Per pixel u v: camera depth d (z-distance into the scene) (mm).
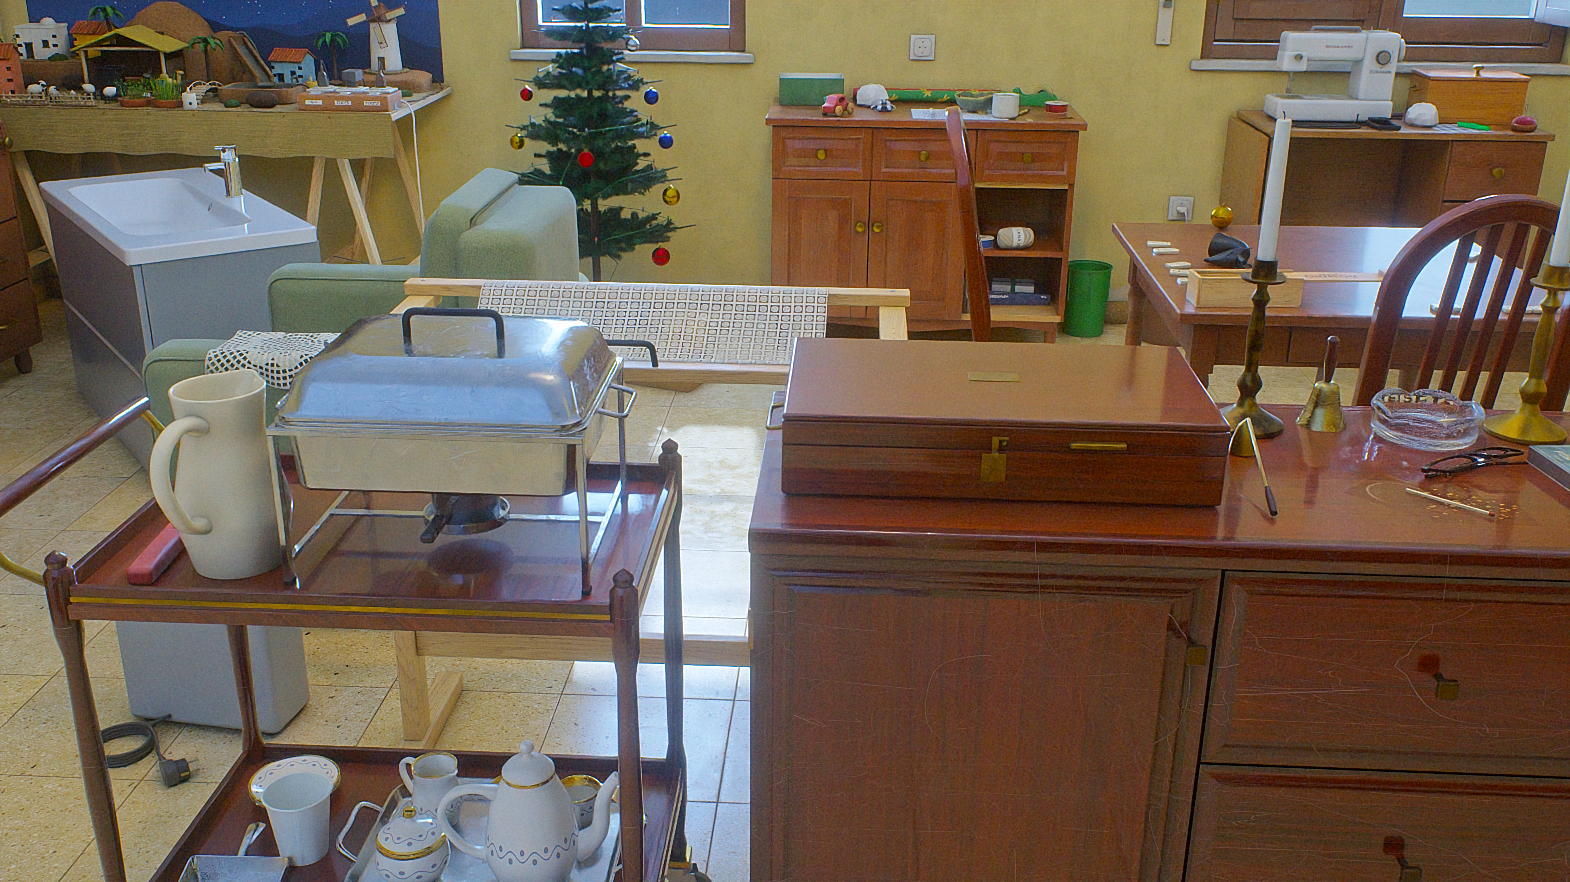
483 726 2678
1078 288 4985
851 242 4682
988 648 1581
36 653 2917
